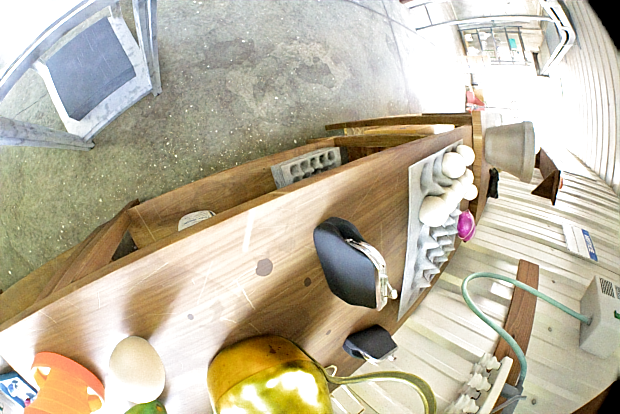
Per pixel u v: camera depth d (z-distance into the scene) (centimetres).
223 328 15.9
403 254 30.9
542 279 32.7
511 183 94.0
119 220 46.0
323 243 17.0
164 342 13.0
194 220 60.6
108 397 9.7
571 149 111.1
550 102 162.4
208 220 14.6
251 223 15.2
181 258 12.8
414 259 28.7
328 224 17.4
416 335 41.6
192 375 15.0
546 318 21.9
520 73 200.8
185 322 13.8
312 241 18.9
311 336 22.9
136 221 59.0
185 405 15.2
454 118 57.0
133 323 11.3
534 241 47.1
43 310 6.5
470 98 284.4
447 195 25.7
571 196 51.5
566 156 108.1
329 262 17.3
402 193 26.0
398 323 41.2
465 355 30.0
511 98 257.1
